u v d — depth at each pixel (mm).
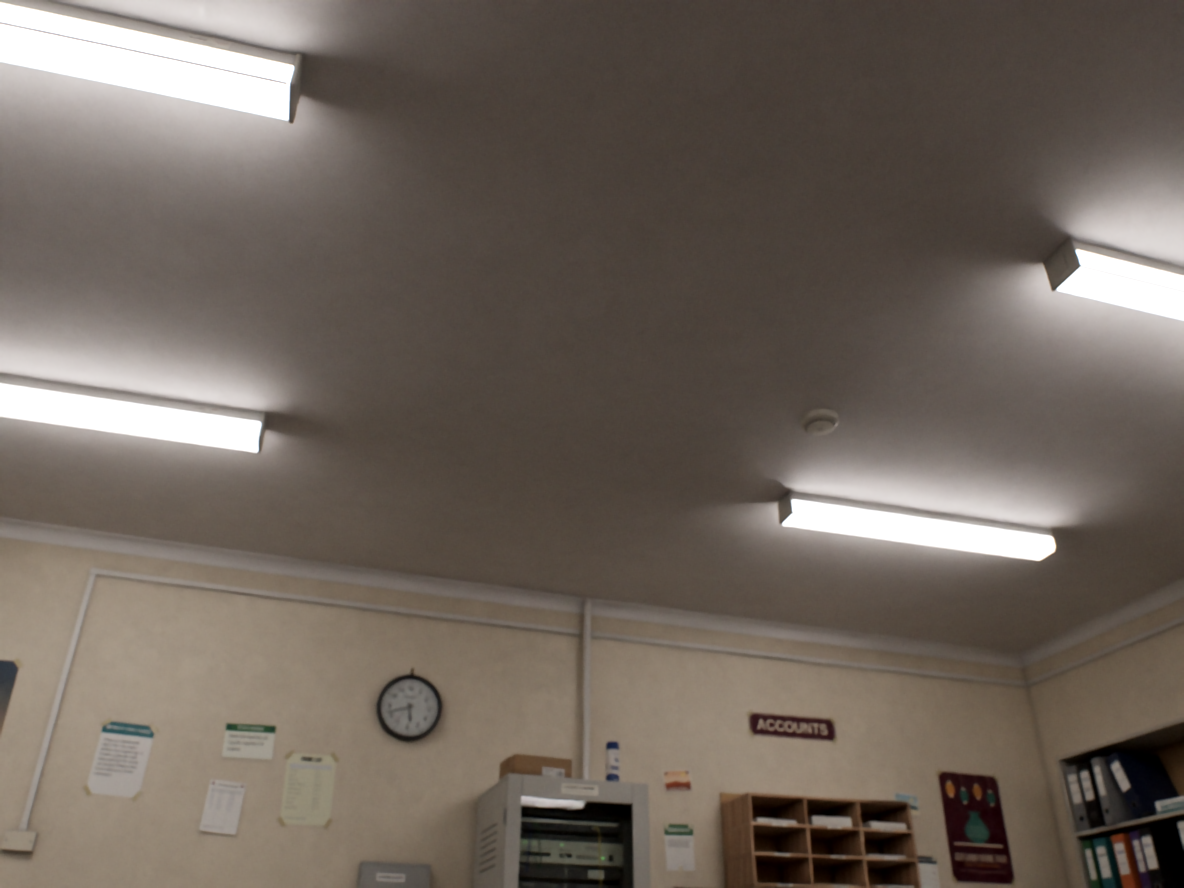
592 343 3082
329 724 4305
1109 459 3717
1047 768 5459
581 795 3962
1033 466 3766
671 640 5086
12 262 2743
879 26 2079
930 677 5522
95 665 4097
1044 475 3829
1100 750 4795
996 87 2214
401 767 4317
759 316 2959
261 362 3175
